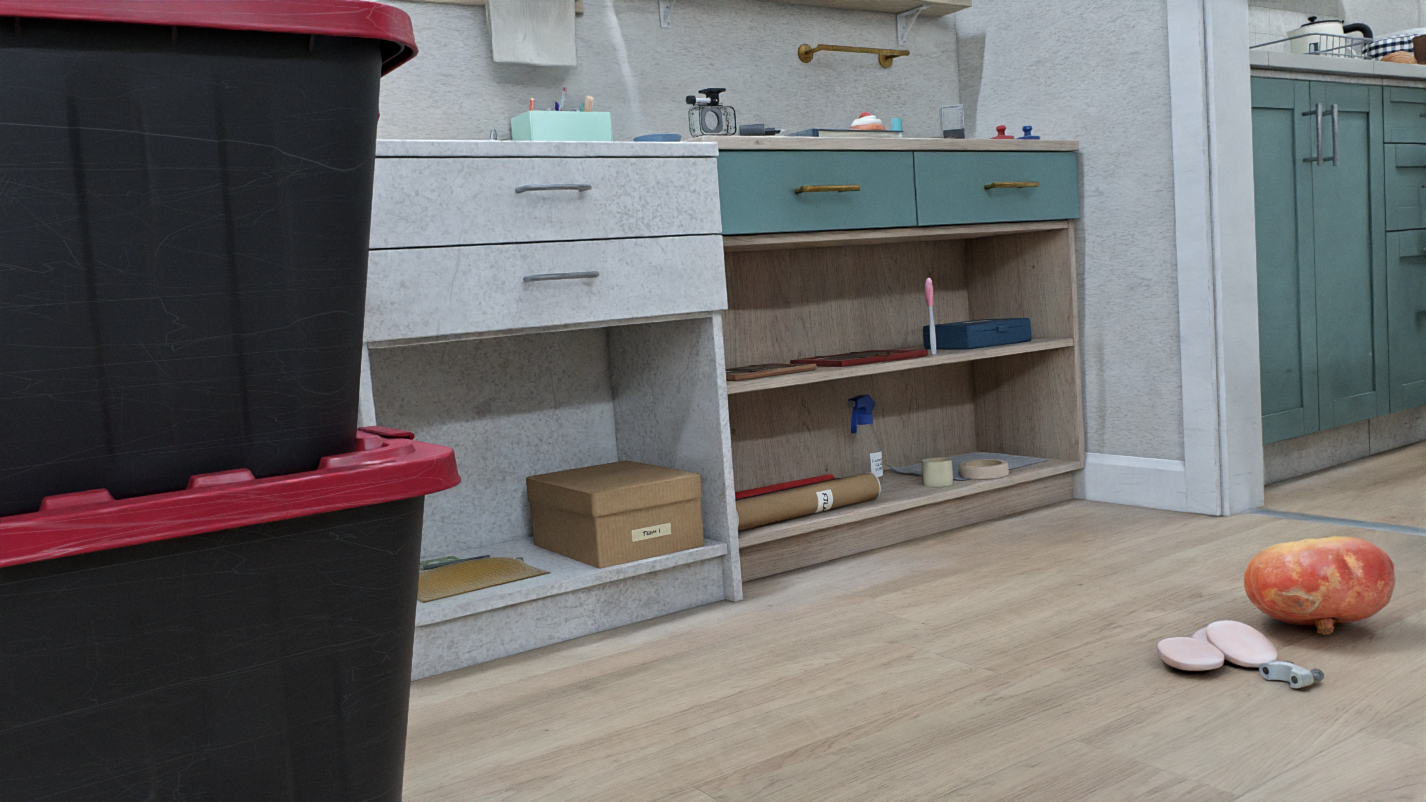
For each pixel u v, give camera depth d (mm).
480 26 1985
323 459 955
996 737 1250
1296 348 2437
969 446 2671
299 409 967
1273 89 2345
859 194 2047
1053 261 2439
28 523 799
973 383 2668
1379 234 2605
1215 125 2135
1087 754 1189
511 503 2022
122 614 866
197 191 892
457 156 1559
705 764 1239
